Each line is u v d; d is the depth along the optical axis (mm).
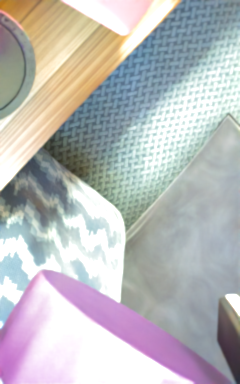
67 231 556
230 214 686
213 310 680
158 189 781
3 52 246
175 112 710
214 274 691
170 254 722
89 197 645
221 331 105
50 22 293
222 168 709
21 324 98
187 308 698
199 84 696
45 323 91
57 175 574
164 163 756
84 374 83
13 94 262
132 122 692
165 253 726
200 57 670
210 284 691
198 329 681
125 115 681
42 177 546
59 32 299
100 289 556
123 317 116
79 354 84
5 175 342
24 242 468
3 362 95
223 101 731
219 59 684
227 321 100
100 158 706
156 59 645
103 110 662
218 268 690
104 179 729
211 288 690
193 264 704
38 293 99
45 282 100
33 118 325
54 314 91
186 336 690
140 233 750
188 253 710
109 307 118
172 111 707
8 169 340
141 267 740
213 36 658
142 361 83
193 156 772
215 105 730
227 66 697
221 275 687
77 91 327
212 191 706
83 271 546
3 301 422
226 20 652
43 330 90
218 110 737
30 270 461
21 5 280
